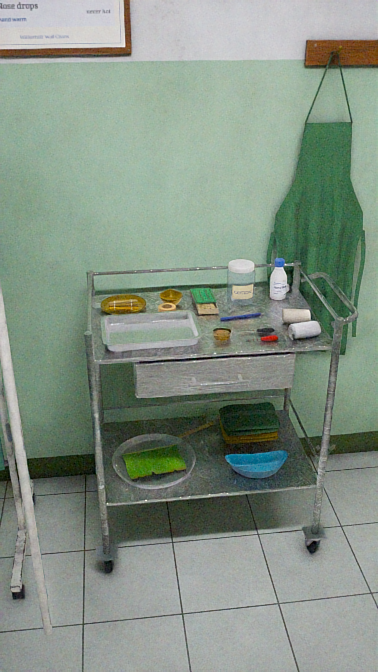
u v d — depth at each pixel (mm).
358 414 2636
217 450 2254
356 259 2319
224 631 1967
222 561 2210
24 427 2466
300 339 1895
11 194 2064
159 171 2090
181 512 2417
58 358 2351
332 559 2216
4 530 2334
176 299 2066
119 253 2199
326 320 2359
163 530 2337
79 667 1860
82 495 2497
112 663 1872
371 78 2038
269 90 2017
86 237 2159
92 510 2426
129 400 2469
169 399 2490
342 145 2088
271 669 1855
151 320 1981
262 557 2225
